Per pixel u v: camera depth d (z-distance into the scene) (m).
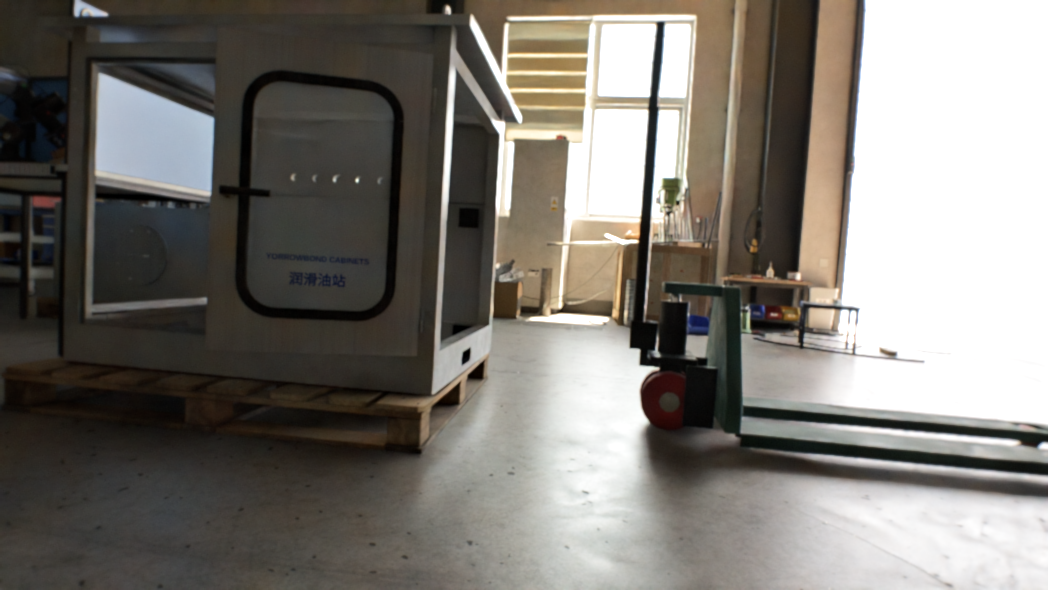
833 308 4.335
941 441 1.661
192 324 2.306
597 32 6.764
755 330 5.849
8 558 0.872
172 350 1.687
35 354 2.421
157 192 2.741
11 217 8.151
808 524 1.196
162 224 3.495
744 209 6.446
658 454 1.613
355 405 1.506
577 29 6.727
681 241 5.340
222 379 1.683
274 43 1.446
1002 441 1.962
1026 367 4.106
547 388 2.412
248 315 1.476
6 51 8.053
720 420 1.711
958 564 1.048
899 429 1.920
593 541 1.069
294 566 0.916
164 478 1.226
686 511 1.230
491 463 1.458
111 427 1.537
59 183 2.838
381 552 0.980
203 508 1.098
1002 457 1.527
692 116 6.498
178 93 2.136
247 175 1.450
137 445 1.414
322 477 1.294
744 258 6.468
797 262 6.122
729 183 6.334
